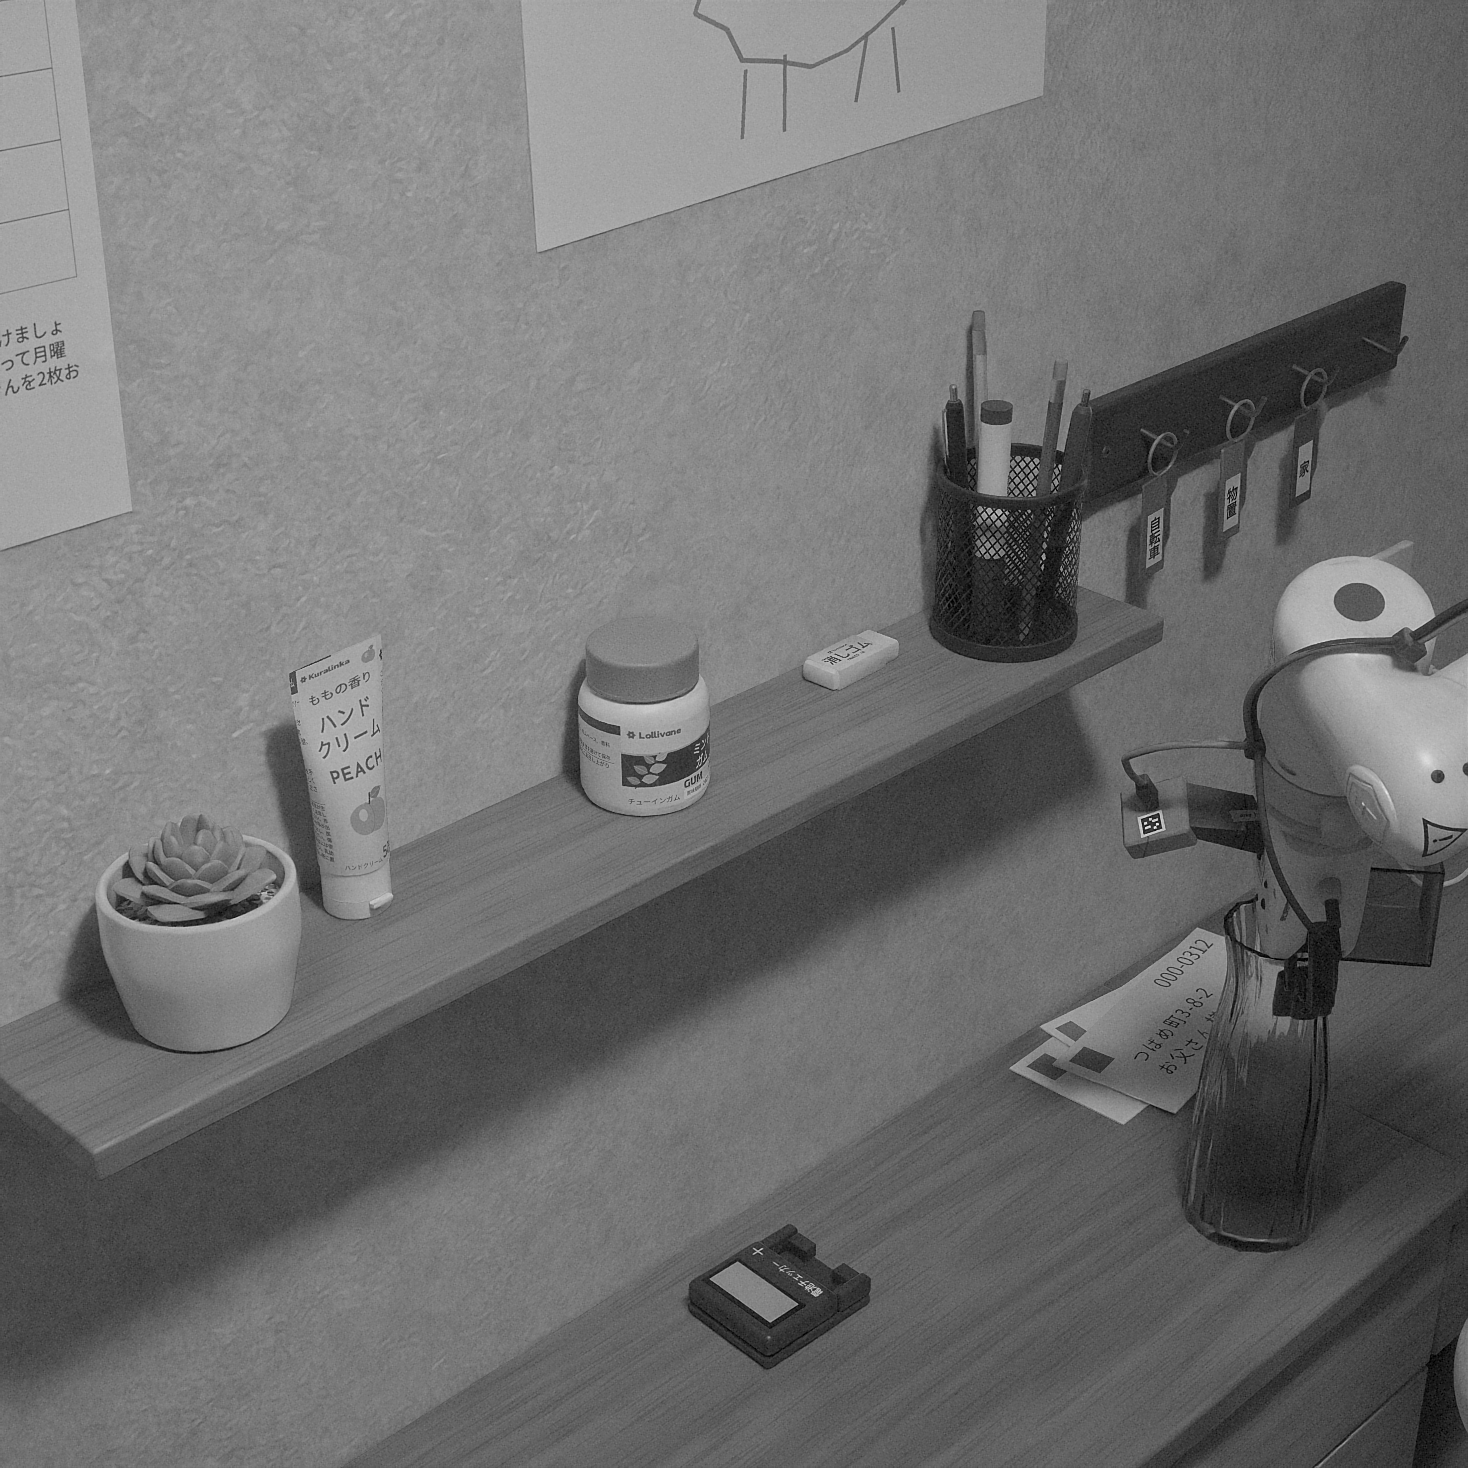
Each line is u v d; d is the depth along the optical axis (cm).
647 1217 142.7
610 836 119.2
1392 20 156.3
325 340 105.4
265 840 112.5
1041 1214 148.6
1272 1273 143.8
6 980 104.8
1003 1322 140.1
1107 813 164.0
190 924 102.4
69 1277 112.9
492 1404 134.5
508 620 118.7
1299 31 149.4
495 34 106.4
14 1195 109.0
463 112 106.6
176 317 99.8
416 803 118.5
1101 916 167.9
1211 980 170.0
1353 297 163.4
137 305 98.3
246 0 97.2
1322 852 124.5
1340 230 160.3
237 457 104.2
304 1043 104.1
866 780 125.8
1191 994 168.5
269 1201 120.4
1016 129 133.5
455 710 118.2
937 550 141.1
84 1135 98.5
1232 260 152.5
